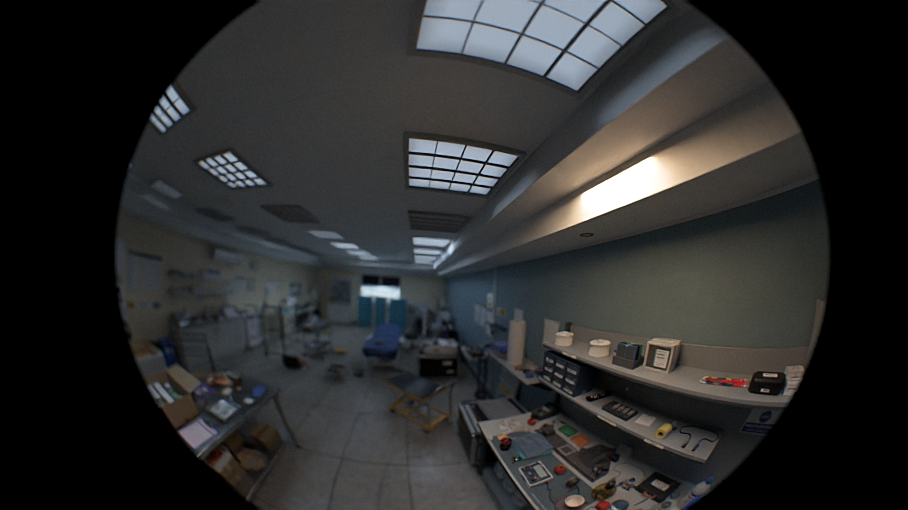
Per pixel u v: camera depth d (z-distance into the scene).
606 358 0.841
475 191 1.430
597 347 0.904
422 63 0.406
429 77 0.475
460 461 1.154
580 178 0.822
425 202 1.667
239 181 0.853
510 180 1.201
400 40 0.291
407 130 0.775
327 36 0.184
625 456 0.427
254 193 1.127
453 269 4.353
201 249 1.447
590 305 1.267
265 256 3.699
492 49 0.347
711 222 0.488
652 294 0.810
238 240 2.316
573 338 1.320
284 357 2.314
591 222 0.901
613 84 0.363
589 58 0.309
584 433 0.818
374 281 7.855
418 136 0.790
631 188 0.613
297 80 0.322
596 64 0.325
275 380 1.749
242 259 2.762
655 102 0.283
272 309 3.914
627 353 0.698
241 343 2.026
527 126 0.734
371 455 1.027
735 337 0.286
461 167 1.110
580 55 0.308
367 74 0.413
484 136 0.830
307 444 0.819
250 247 2.733
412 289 8.091
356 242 3.487
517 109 0.635
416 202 1.666
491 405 1.648
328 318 6.531
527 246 1.574
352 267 7.144
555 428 0.956
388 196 1.528
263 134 0.531
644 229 0.891
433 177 1.231
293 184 1.139
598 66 0.331
